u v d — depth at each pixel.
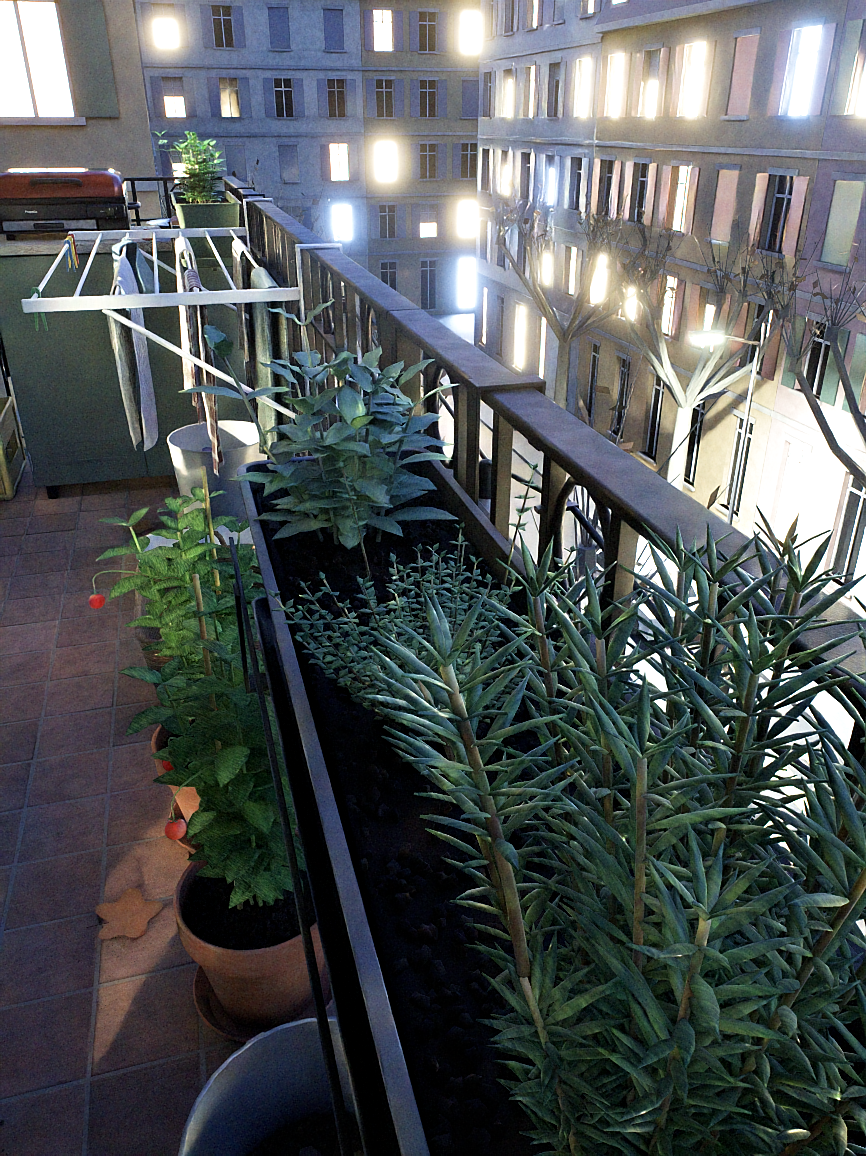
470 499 0.724
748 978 0.174
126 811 1.772
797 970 0.191
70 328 2.957
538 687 0.239
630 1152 0.237
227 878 1.201
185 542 1.409
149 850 1.678
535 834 0.239
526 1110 0.254
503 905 0.252
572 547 0.399
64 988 1.415
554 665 0.234
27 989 1.414
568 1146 0.285
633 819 0.194
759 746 0.191
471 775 0.161
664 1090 0.187
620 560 0.564
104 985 1.421
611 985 0.202
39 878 1.618
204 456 2.606
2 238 2.952
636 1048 0.196
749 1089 0.221
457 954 0.362
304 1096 1.104
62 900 1.572
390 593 0.624
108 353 3.022
